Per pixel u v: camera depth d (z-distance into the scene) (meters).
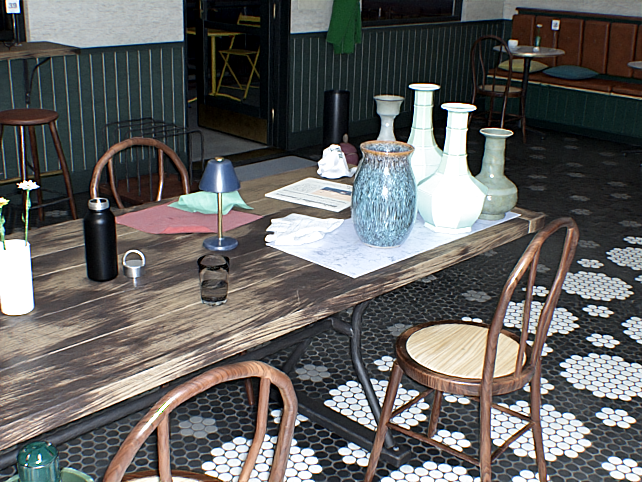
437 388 2.251
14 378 1.556
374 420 2.880
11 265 1.769
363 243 2.302
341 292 1.992
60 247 2.217
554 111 7.590
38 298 1.902
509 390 2.249
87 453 2.641
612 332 3.612
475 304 3.850
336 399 3.005
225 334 1.759
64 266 2.091
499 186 2.499
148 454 2.647
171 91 5.650
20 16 4.810
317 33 6.504
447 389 2.238
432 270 2.244
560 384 3.162
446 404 2.996
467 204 2.363
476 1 7.937
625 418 2.945
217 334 1.758
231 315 1.849
